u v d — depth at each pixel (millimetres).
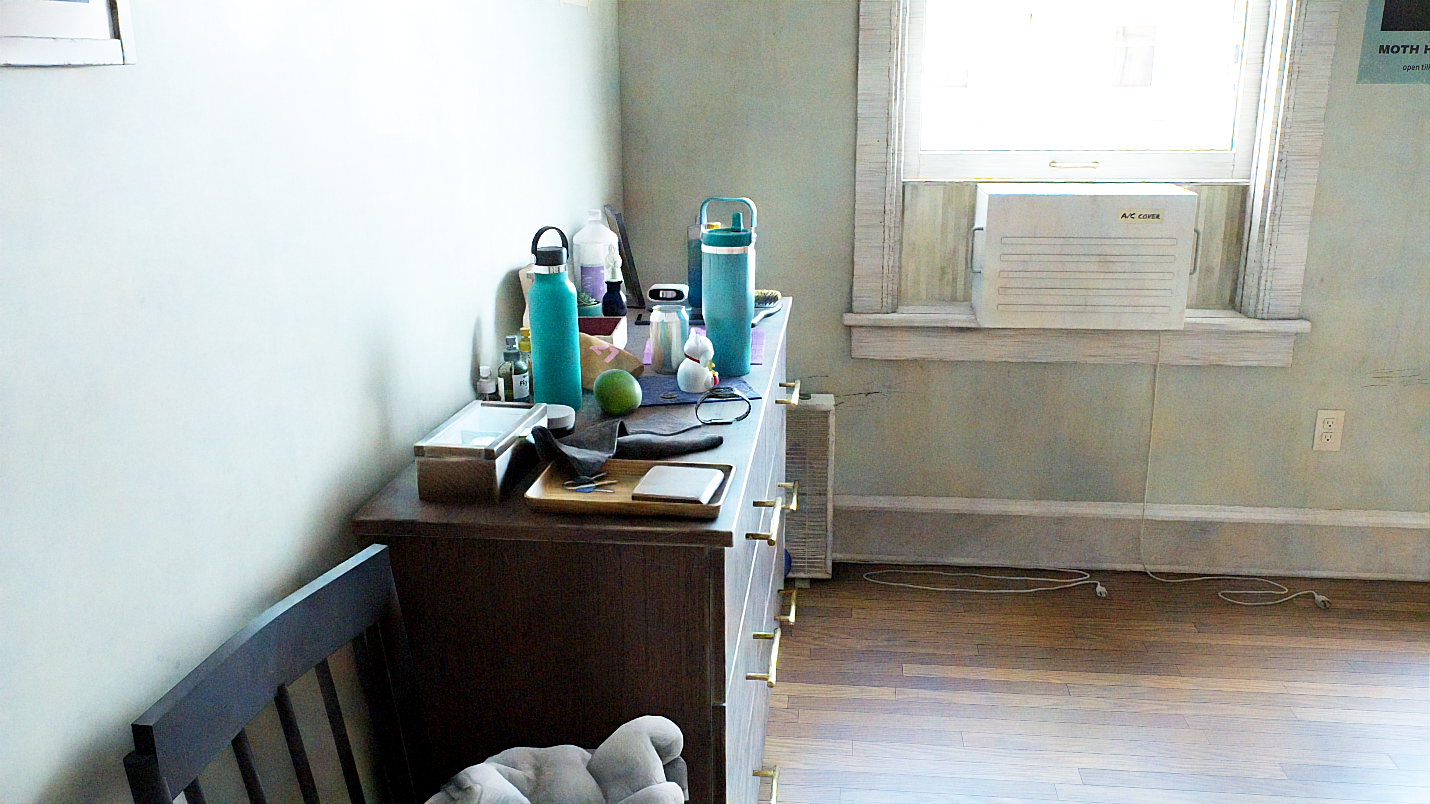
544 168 2333
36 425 879
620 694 1435
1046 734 2488
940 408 3227
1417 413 3088
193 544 1096
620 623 1407
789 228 3135
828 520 3165
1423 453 3115
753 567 1829
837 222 3117
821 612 3048
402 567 1419
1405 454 3121
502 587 1412
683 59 3043
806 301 3185
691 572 1378
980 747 2443
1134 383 3148
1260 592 3131
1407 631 2918
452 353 1809
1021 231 2909
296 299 1290
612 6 2960
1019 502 3270
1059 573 3266
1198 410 3150
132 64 956
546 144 2344
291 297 1279
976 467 3263
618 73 3056
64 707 918
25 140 860
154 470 1031
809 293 3178
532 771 1156
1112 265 2907
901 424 3252
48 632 897
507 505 1428
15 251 852
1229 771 2353
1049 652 2831
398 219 1579
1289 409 3122
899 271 3252
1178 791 2290
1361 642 2865
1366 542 3187
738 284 1933
